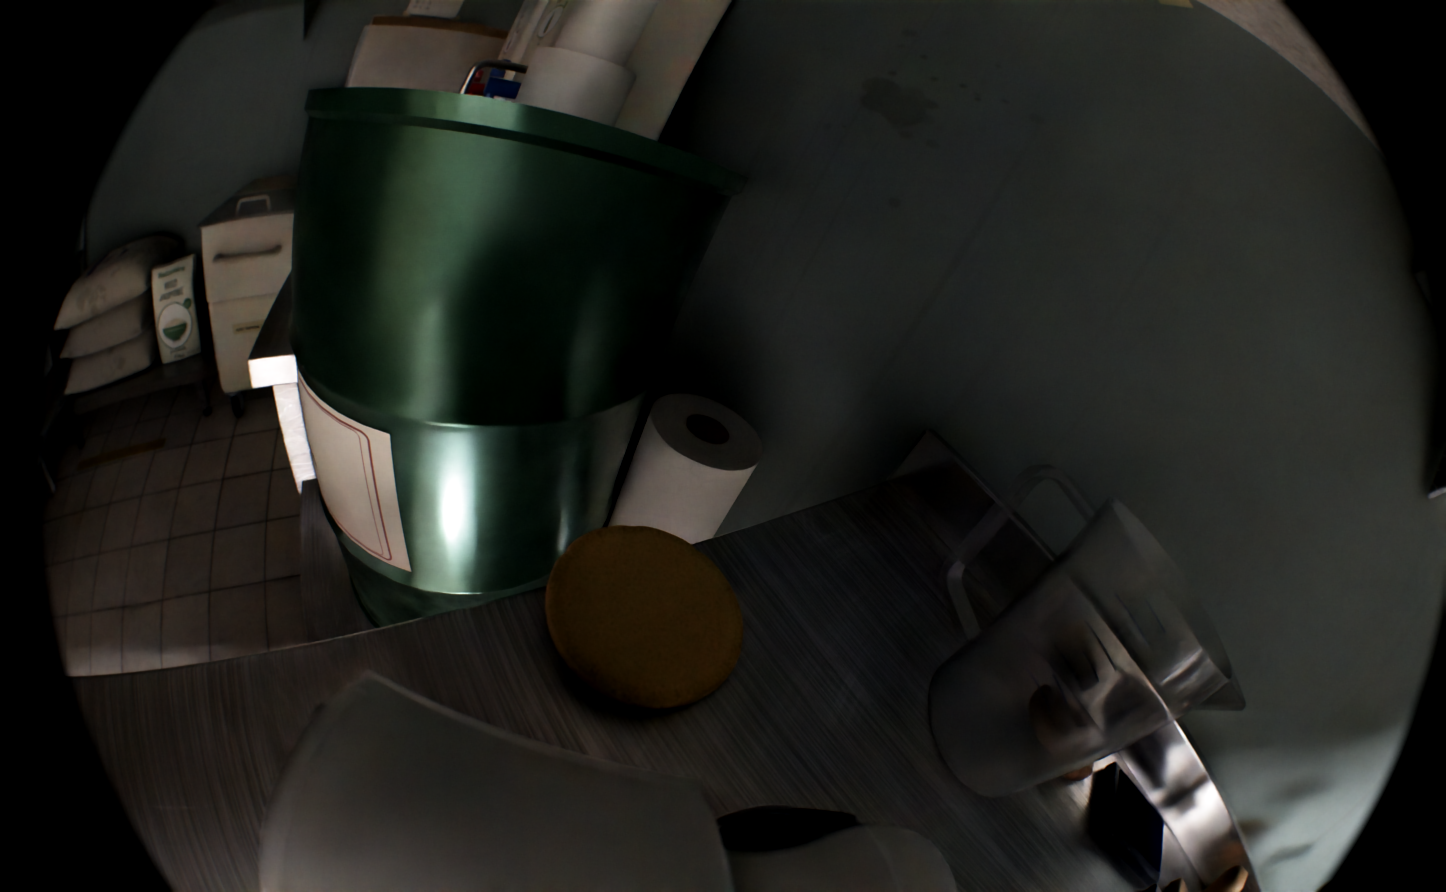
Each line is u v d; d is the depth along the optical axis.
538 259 0.147
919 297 0.352
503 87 0.362
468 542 0.233
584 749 0.123
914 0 0.258
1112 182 0.208
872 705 0.188
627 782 0.070
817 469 0.458
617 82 0.140
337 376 0.144
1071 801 0.173
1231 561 0.182
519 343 0.169
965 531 0.320
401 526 0.206
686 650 0.152
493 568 0.261
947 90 0.279
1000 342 0.309
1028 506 0.309
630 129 0.441
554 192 0.131
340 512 0.206
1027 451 0.306
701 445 0.376
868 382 0.402
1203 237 0.165
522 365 0.177
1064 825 0.157
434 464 0.187
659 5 0.315
